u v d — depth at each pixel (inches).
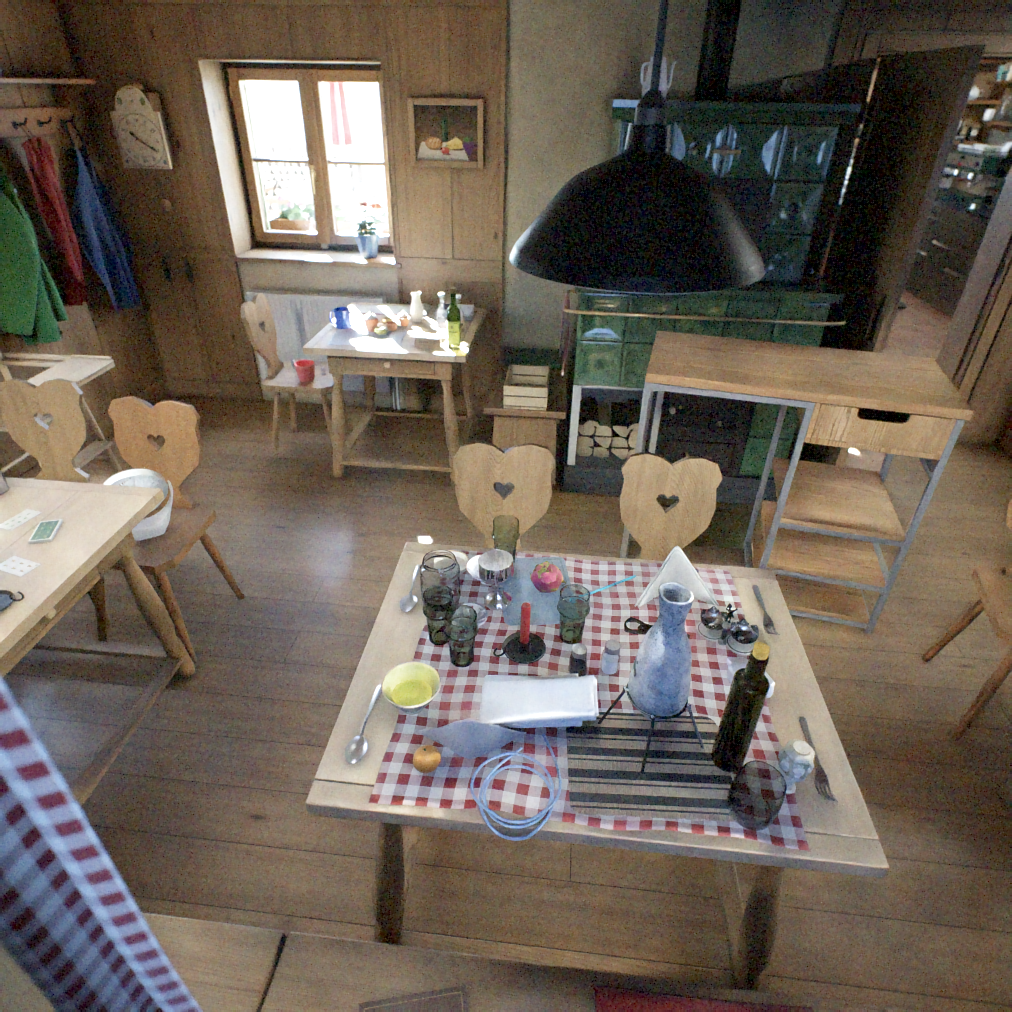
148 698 85.19
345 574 114.17
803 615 105.31
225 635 101.14
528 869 71.60
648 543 85.16
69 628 101.90
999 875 71.84
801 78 105.61
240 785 79.61
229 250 154.90
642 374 124.19
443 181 142.08
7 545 70.36
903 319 248.57
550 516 130.62
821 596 107.24
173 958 47.89
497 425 134.76
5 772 15.38
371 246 153.74
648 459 80.77
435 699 53.56
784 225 112.20
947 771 82.78
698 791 46.76
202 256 156.34
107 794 78.34
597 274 33.41
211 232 153.36
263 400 176.13
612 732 50.93
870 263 120.08
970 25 119.17
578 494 137.86
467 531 125.78
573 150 137.05
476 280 152.52
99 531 72.79
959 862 72.99
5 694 14.23
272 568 115.27
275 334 145.25
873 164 122.65
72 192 139.41
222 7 129.76
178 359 171.72
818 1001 46.25
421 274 153.12
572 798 46.14
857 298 124.55
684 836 44.08
